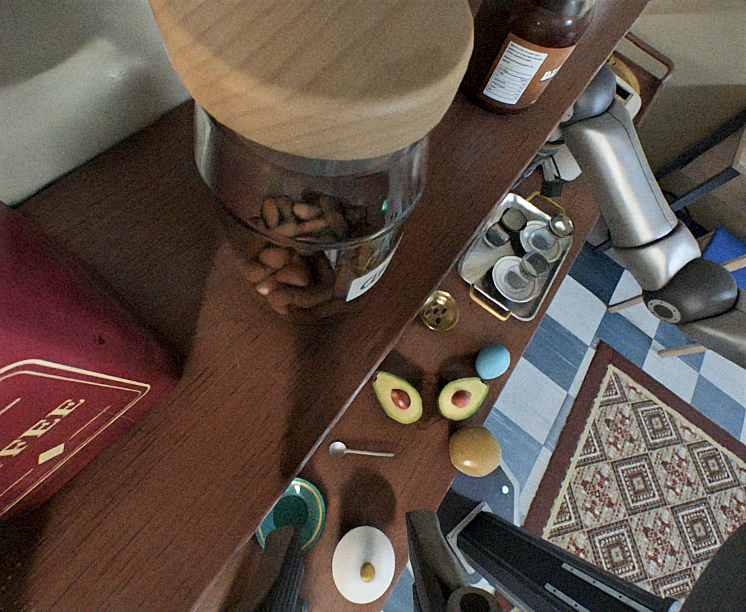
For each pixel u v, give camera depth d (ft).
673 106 5.731
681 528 4.994
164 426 0.495
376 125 0.208
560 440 5.107
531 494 4.781
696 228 6.820
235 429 0.510
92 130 0.593
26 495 0.383
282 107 0.191
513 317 2.440
